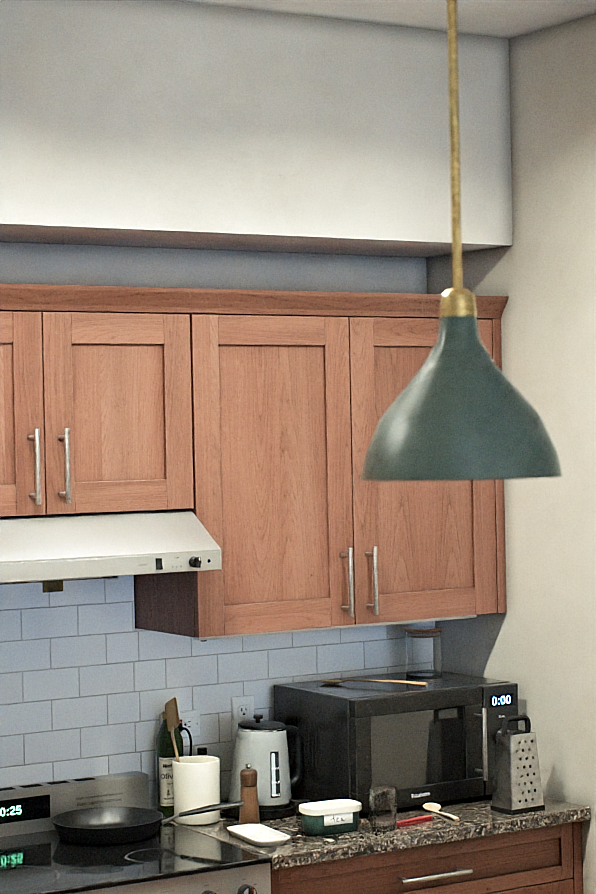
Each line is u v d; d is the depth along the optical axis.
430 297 4.930
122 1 4.448
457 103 2.415
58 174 4.362
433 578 4.980
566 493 4.883
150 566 4.399
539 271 4.953
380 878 4.544
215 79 4.577
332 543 4.808
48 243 4.752
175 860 4.315
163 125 4.503
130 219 4.457
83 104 4.395
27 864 4.304
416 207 4.881
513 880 4.742
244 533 4.684
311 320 4.778
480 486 5.050
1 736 4.683
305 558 4.775
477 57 4.985
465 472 2.301
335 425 4.814
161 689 4.914
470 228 4.970
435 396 2.353
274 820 4.740
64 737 4.771
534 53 4.951
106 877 4.162
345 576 4.828
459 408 2.332
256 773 4.665
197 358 4.609
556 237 4.894
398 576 4.922
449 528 5.007
